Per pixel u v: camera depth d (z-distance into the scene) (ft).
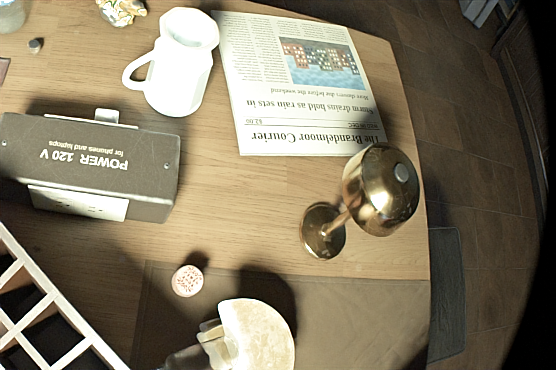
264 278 1.707
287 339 1.350
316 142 1.949
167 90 1.914
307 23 2.298
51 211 1.881
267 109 2.037
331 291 1.653
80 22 2.338
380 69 2.187
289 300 1.656
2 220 1.869
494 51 5.978
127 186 1.643
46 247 1.813
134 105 2.096
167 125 2.044
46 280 1.287
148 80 2.048
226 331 1.424
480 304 4.008
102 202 1.673
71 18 2.353
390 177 1.179
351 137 1.955
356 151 1.920
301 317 1.617
